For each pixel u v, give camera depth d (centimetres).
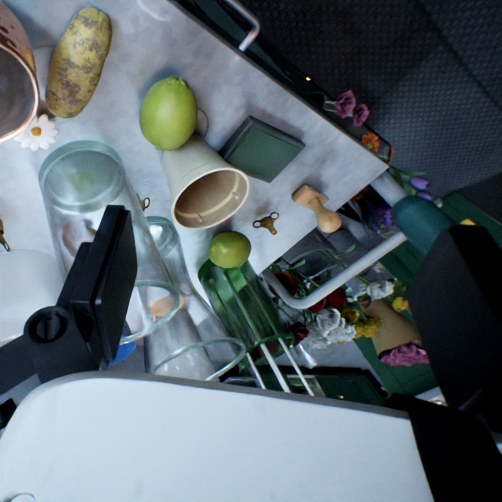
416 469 6.3
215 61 44.1
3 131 32.5
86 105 43.2
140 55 41.0
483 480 6.1
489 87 199.2
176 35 40.6
